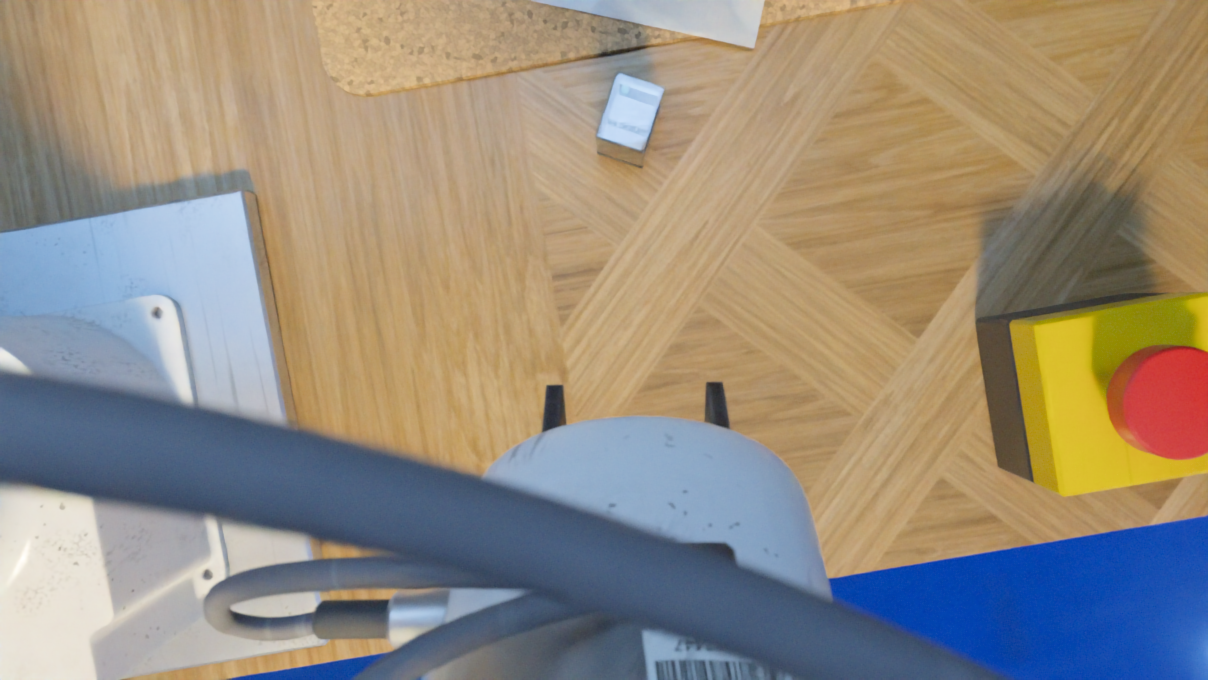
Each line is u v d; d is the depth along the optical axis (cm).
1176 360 28.5
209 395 35.5
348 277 36.6
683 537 14.4
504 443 36.8
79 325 33.8
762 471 16.4
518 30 35.8
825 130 36.2
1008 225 36.3
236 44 36.3
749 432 36.7
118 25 36.3
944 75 36.1
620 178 36.4
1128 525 36.7
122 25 36.3
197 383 35.5
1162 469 31.2
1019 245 36.3
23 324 31.1
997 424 35.8
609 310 36.6
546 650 11.5
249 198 35.7
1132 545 117.4
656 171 36.3
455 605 15.0
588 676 11.0
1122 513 36.7
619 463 15.8
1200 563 117.4
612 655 11.2
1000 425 35.5
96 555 28.2
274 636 16.0
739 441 16.9
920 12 36.0
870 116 36.2
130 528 29.9
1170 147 36.1
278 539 35.7
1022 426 33.5
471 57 35.8
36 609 28.3
